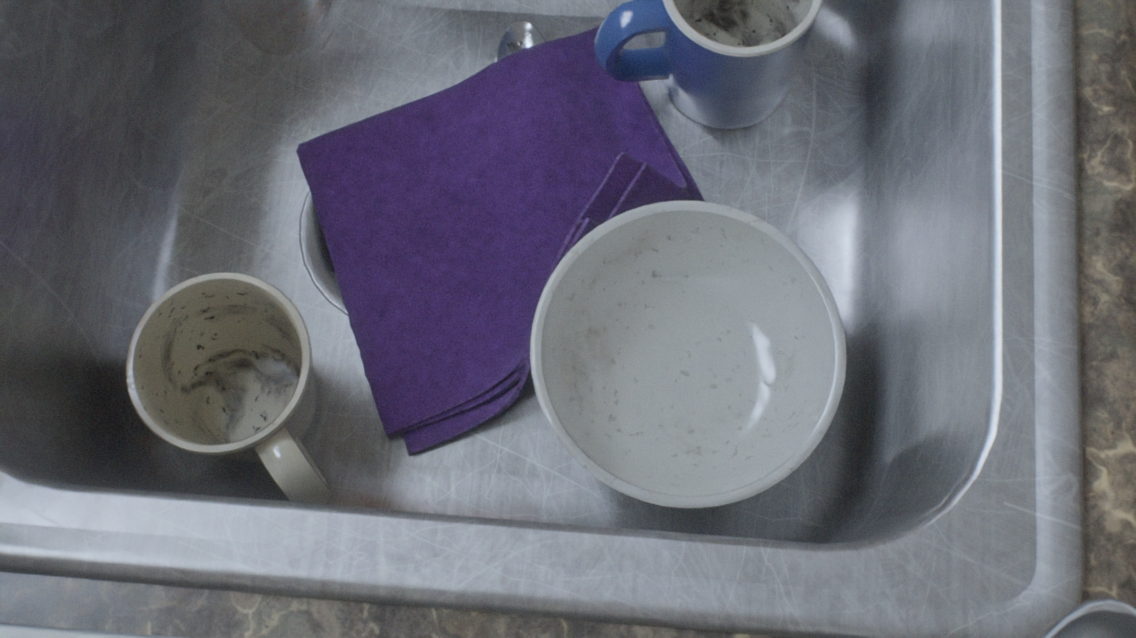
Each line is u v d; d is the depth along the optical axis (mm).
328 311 787
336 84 824
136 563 545
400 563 544
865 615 533
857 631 531
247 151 813
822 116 808
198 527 551
